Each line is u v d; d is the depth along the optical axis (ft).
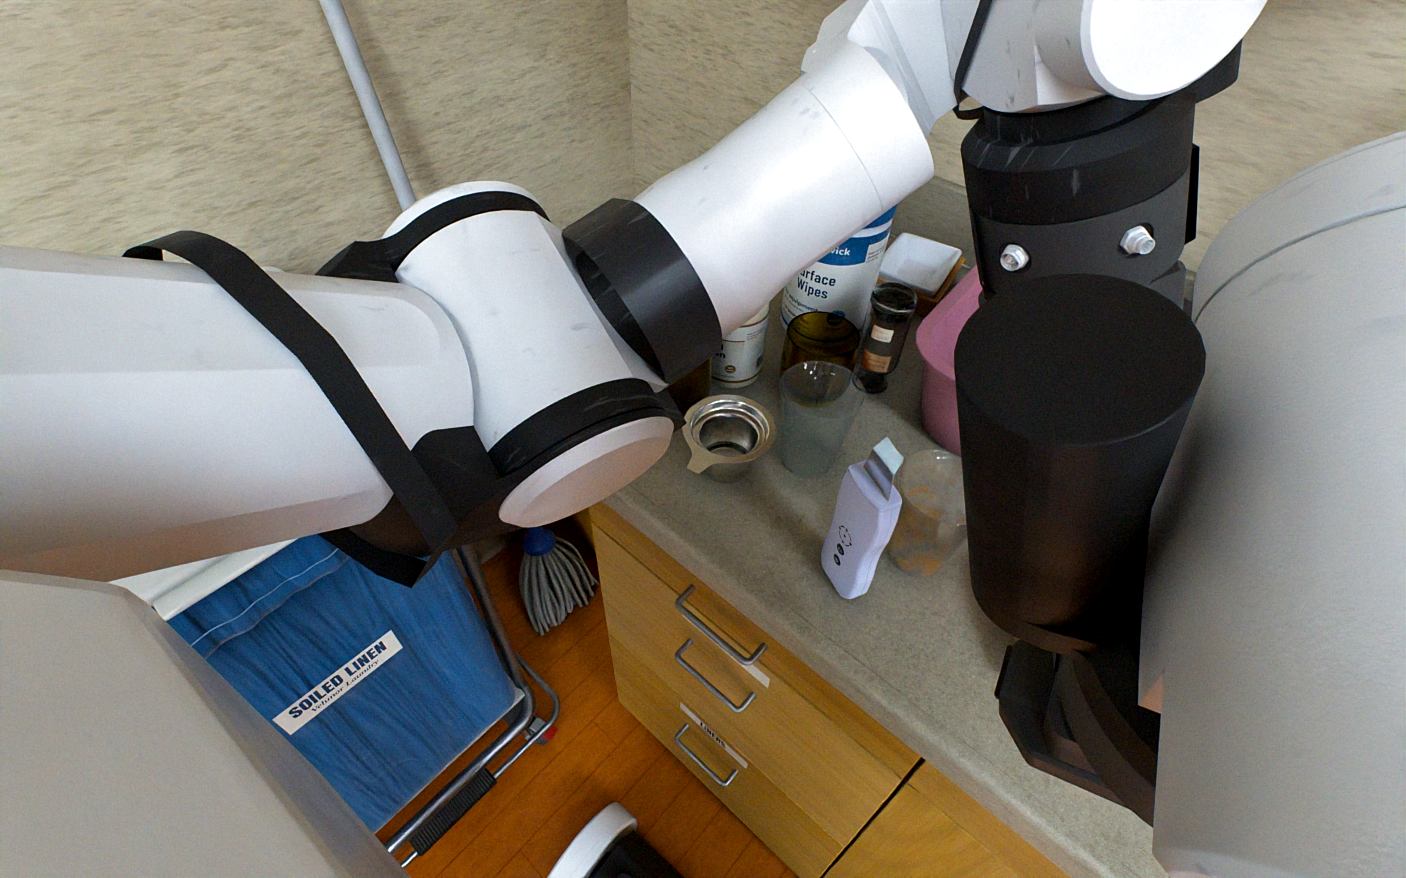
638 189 4.480
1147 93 0.724
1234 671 0.281
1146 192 0.862
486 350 0.794
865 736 2.165
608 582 3.097
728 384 2.454
